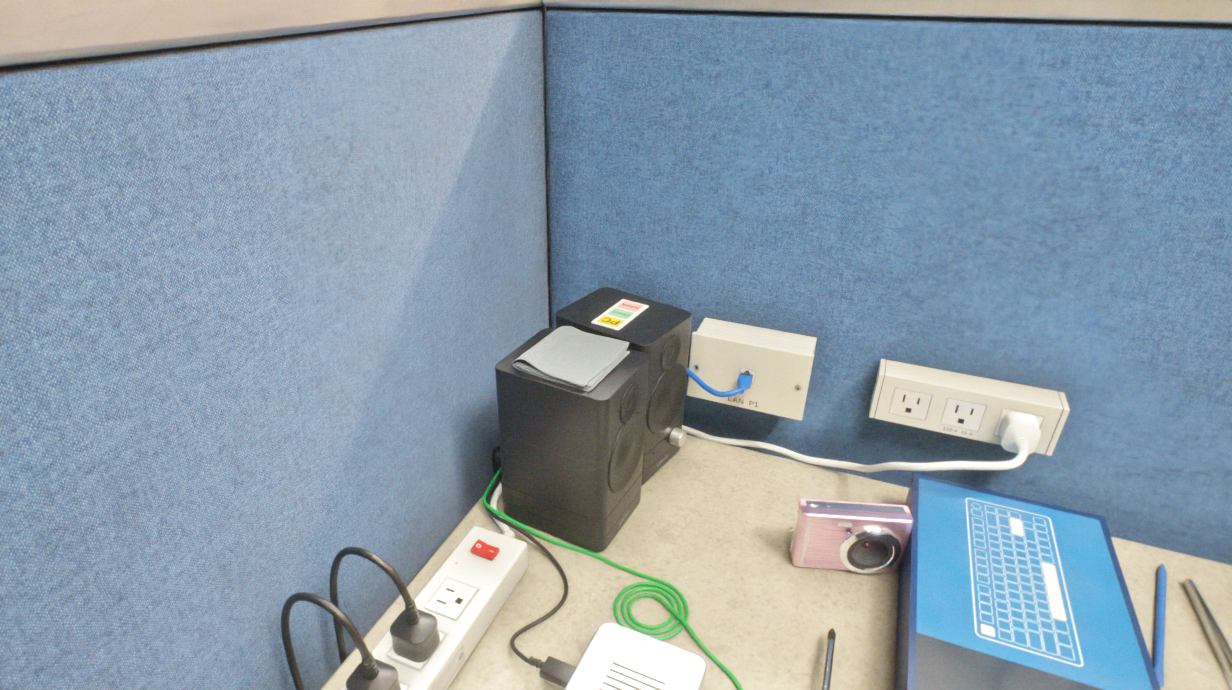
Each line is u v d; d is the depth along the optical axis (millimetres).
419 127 538
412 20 510
